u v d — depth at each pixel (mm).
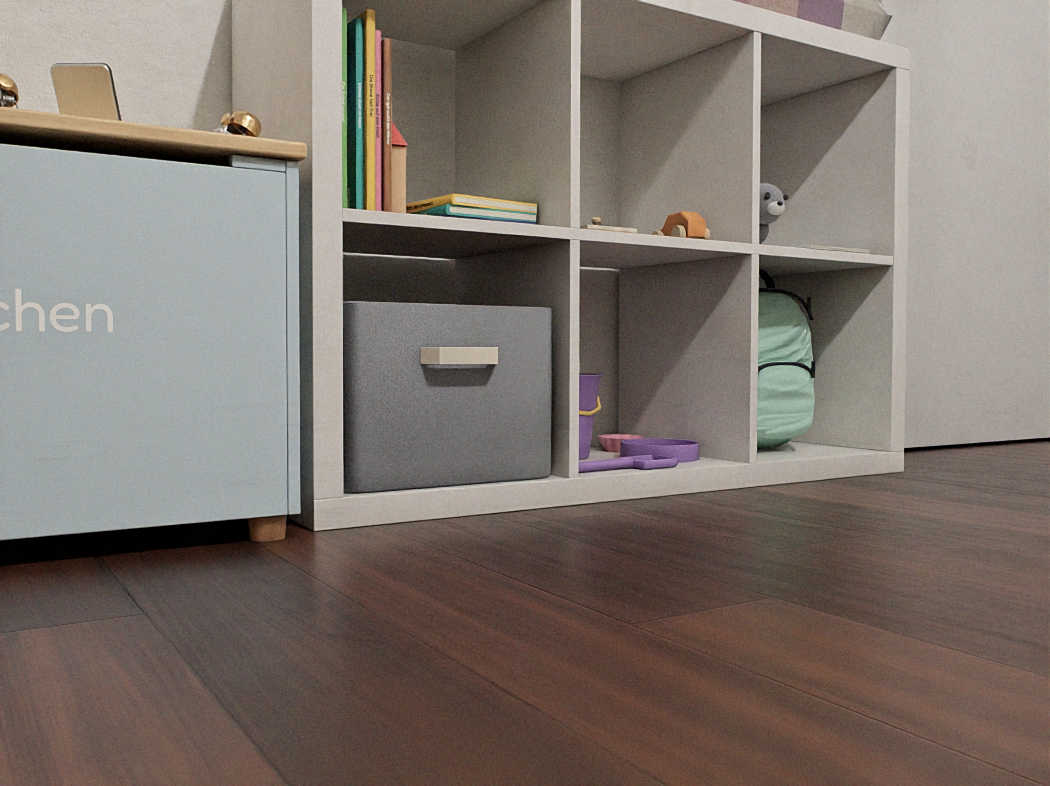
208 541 1078
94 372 966
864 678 629
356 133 1256
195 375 1019
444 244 1395
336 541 1081
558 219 1351
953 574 926
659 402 1711
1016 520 1226
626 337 1789
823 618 772
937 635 726
